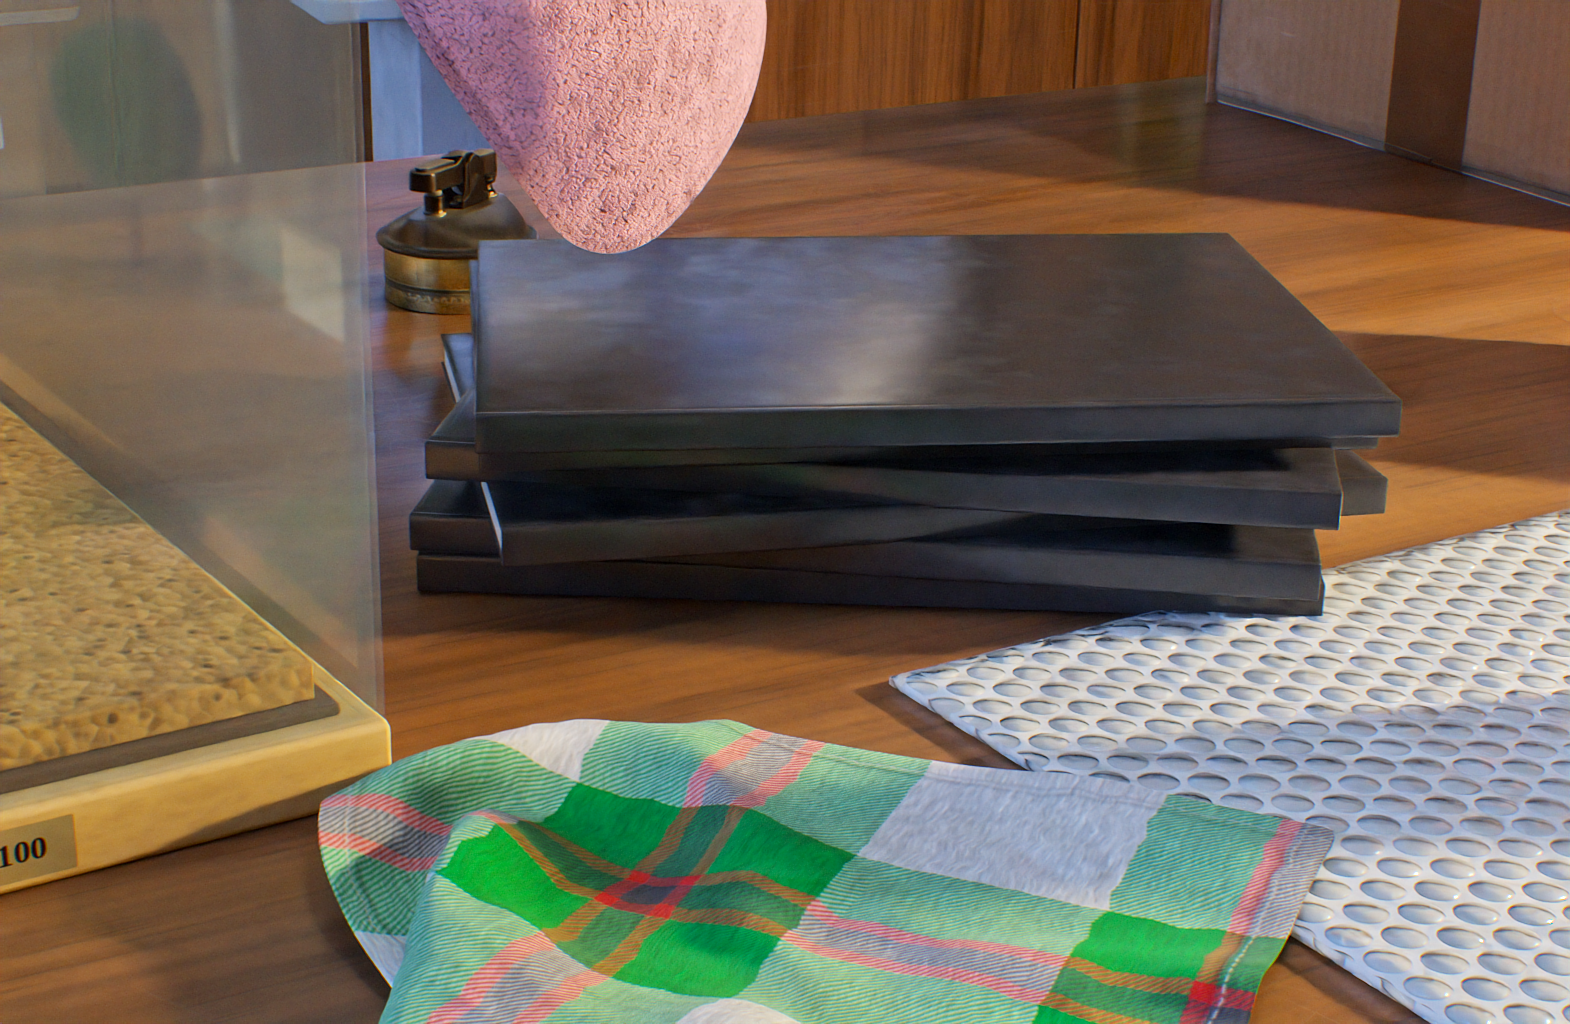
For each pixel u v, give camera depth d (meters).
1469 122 1.128
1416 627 0.661
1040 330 0.710
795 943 0.507
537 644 0.646
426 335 0.885
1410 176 1.136
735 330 0.705
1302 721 0.607
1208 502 0.651
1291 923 0.517
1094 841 0.550
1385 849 0.550
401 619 0.659
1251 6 1.236
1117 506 0.654
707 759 0.567
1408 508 0.750
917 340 0.699
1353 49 1.181
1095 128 1.212
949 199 1.079
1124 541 0.663
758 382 0.662
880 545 0.662
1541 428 0.820
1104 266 0.774
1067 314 0.725
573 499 0.659
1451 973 0.503
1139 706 0.618
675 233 1.018
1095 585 0.660
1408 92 1.155
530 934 0.496
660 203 0.571
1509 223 1.063
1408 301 0.952
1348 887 0.534
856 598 0.670
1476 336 0.912
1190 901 0.529
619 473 0.667
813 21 2.551
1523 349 0.899
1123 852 0.545
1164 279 0.761
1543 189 1.104
